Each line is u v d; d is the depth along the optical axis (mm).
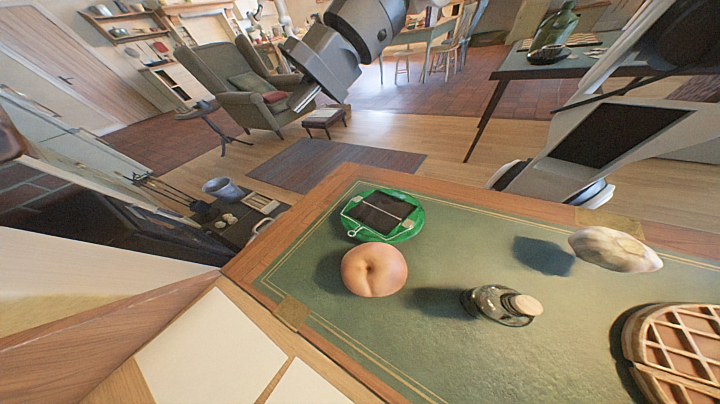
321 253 285
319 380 184
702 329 162
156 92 4026
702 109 216
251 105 1771
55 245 307
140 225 598
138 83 3778
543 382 162
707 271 198
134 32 3489
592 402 150
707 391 137
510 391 161
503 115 1805
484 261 240
